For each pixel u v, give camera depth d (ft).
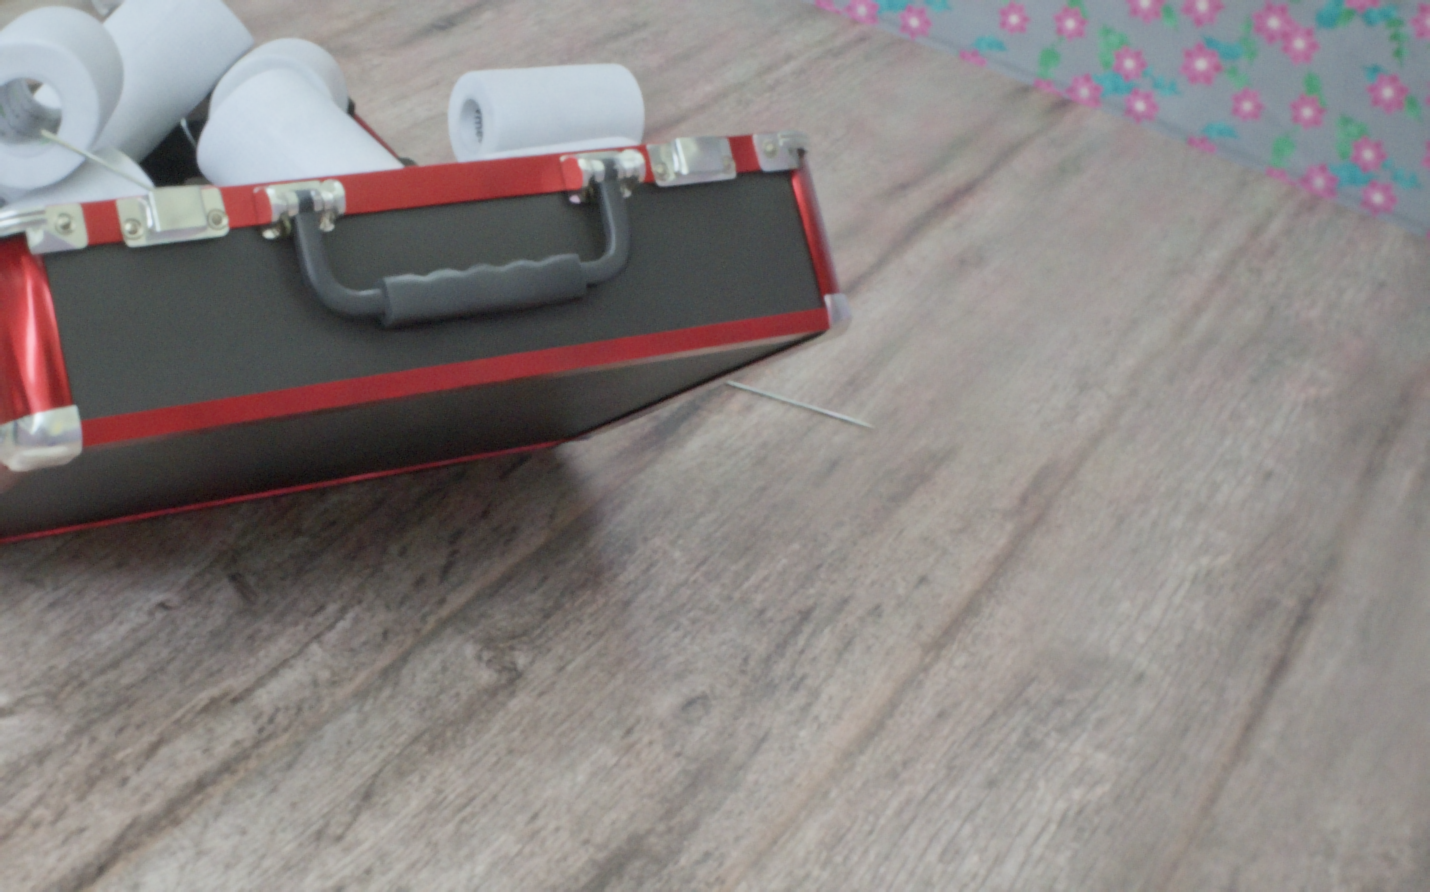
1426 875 2.061
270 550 2.237
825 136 3.402
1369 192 3.501
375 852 1.882
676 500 2.435
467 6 3.644
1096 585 2.419
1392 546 2.597
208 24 2.486
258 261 1.739
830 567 2.368
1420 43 3.359
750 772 2.051
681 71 3.540
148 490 2.038
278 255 1.748
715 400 2.639
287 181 1.758
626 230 1.871
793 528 2.423
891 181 3.292
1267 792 2.140
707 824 1.979
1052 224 3.255
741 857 1.947
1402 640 2.419
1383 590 2.506
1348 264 3.323
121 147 2.501
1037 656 2.284
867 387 2.726
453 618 2.187
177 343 1.693
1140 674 2.284
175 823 1.873
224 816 1.890
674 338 1.904
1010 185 3.357
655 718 2.099
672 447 2.531
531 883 1.878
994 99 3.667
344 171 2.118
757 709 2.135
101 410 1.654
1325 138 3.508
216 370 1.704
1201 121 3.616
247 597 2.163
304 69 2.469
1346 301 3.200
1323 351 3.036
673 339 1.903
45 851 1.818
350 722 2.025
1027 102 3.682
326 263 1.733
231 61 2.536
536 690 2.109
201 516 2.269
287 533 2.267
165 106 2.505
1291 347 3.029
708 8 3.820
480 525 2.334
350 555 2.251
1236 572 2.489
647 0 3.805
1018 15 3.723
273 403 1.716
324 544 2.261
